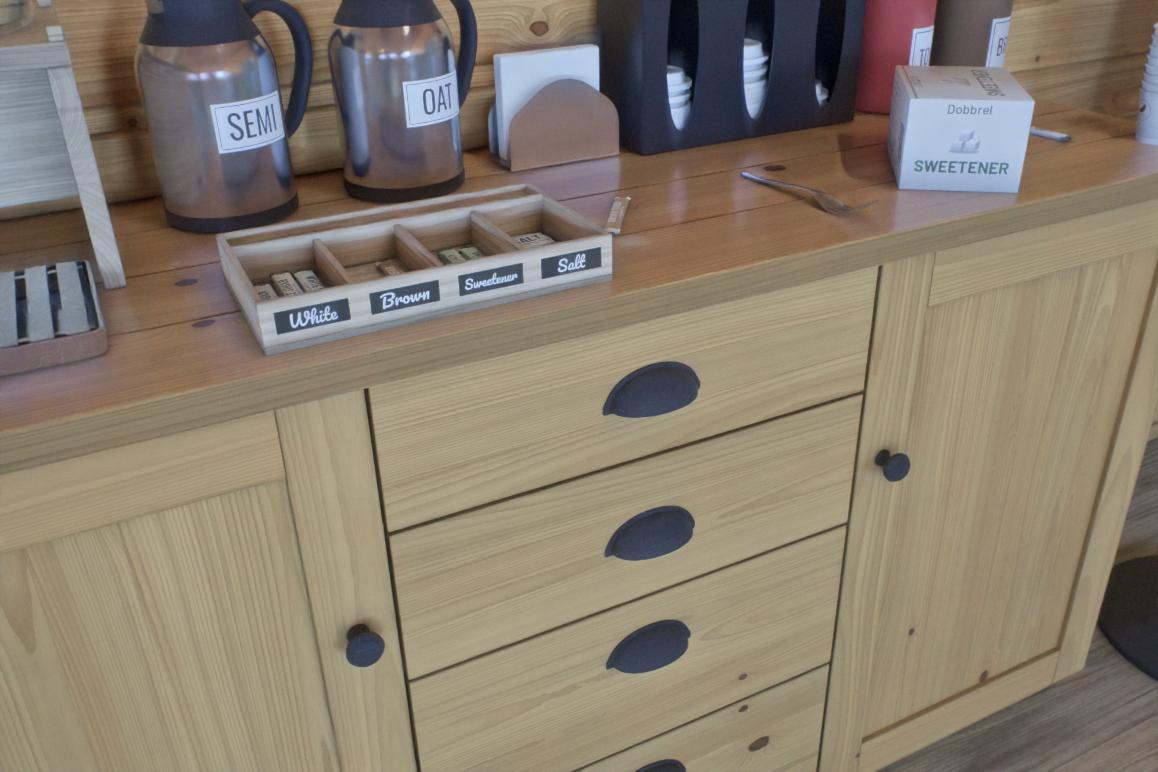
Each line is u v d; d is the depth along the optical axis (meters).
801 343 1.006
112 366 0.749
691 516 1.033
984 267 1.084
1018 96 1.035
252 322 0.783
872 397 1.088
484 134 1.249
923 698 1.412
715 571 1.091
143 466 0.747
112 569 0.778
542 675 1.032
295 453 0.800
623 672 1.063
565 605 1.006
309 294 0.755
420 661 0.949
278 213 1.022
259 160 0.987
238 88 0.949
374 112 1.028
